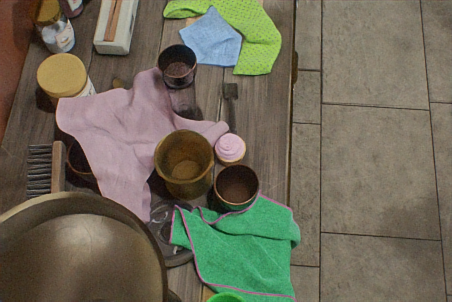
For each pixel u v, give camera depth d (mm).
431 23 2261
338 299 1795
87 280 593
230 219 996
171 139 976
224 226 987
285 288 956
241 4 1217
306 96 2122
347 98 2116
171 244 979
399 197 1942
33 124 1111
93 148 970
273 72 1157
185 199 1033
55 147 1047
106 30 1137
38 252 552
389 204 1931
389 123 2067
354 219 1909
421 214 1914
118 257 567
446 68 2168
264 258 976
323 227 1899
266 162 1070
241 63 1151
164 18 1227
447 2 2306
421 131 2051
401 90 2128
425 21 2266
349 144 2032
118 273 579
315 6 2306
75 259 575
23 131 1105
